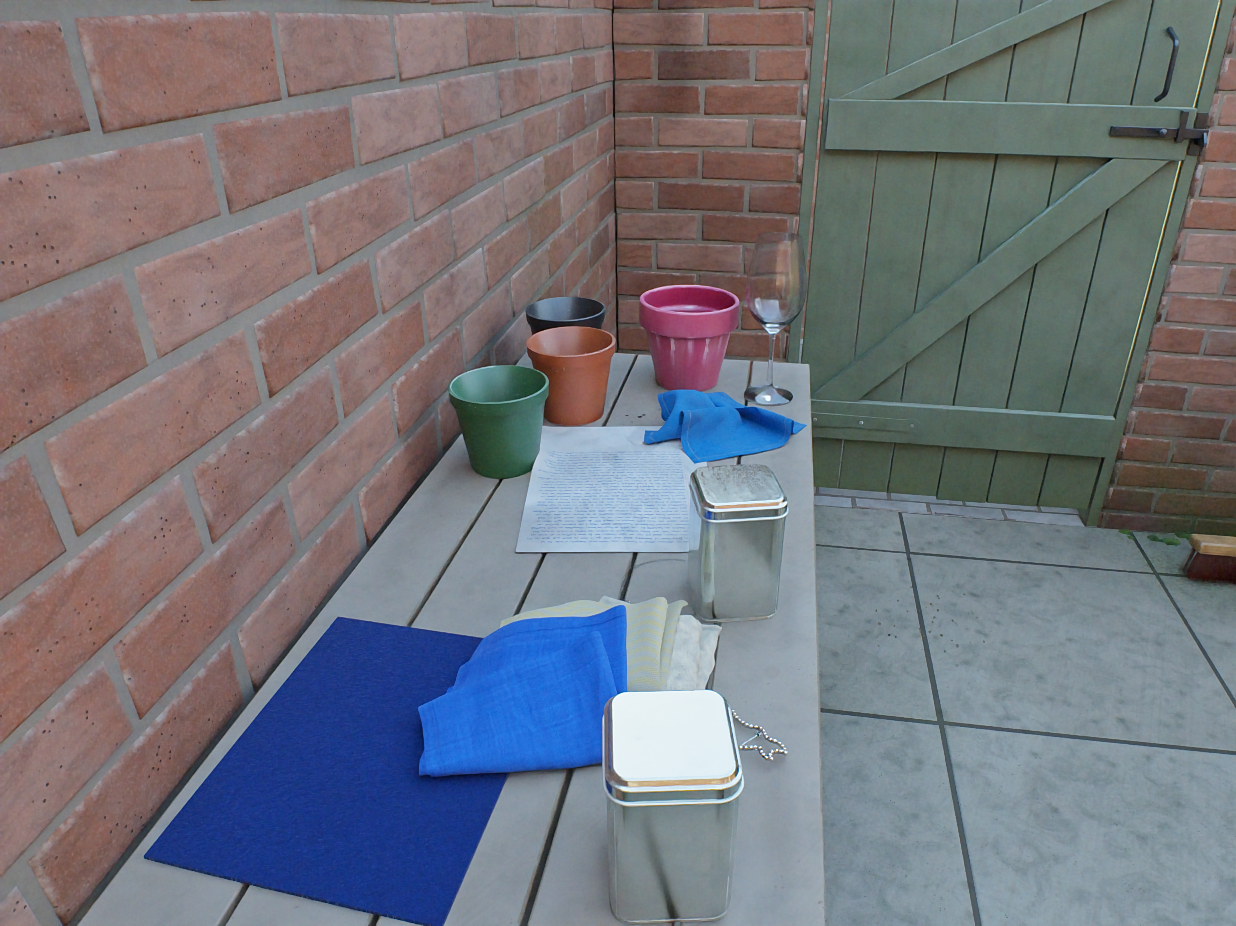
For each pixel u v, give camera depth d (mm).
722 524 717
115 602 547
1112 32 1757
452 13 1023
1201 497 2186
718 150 2018
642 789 454
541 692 639
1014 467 2246
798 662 717
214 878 537
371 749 632
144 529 570
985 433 2195
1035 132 1854
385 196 890
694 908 502
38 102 459
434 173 1009
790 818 576
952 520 2321
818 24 1856
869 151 1957
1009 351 2109
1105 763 1553
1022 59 1813
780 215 2061
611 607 715
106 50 502
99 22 495
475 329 1194
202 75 591
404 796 593
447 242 1063
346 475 854
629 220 2130
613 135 2030
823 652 1849
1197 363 2033
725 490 732
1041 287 2024
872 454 2304
